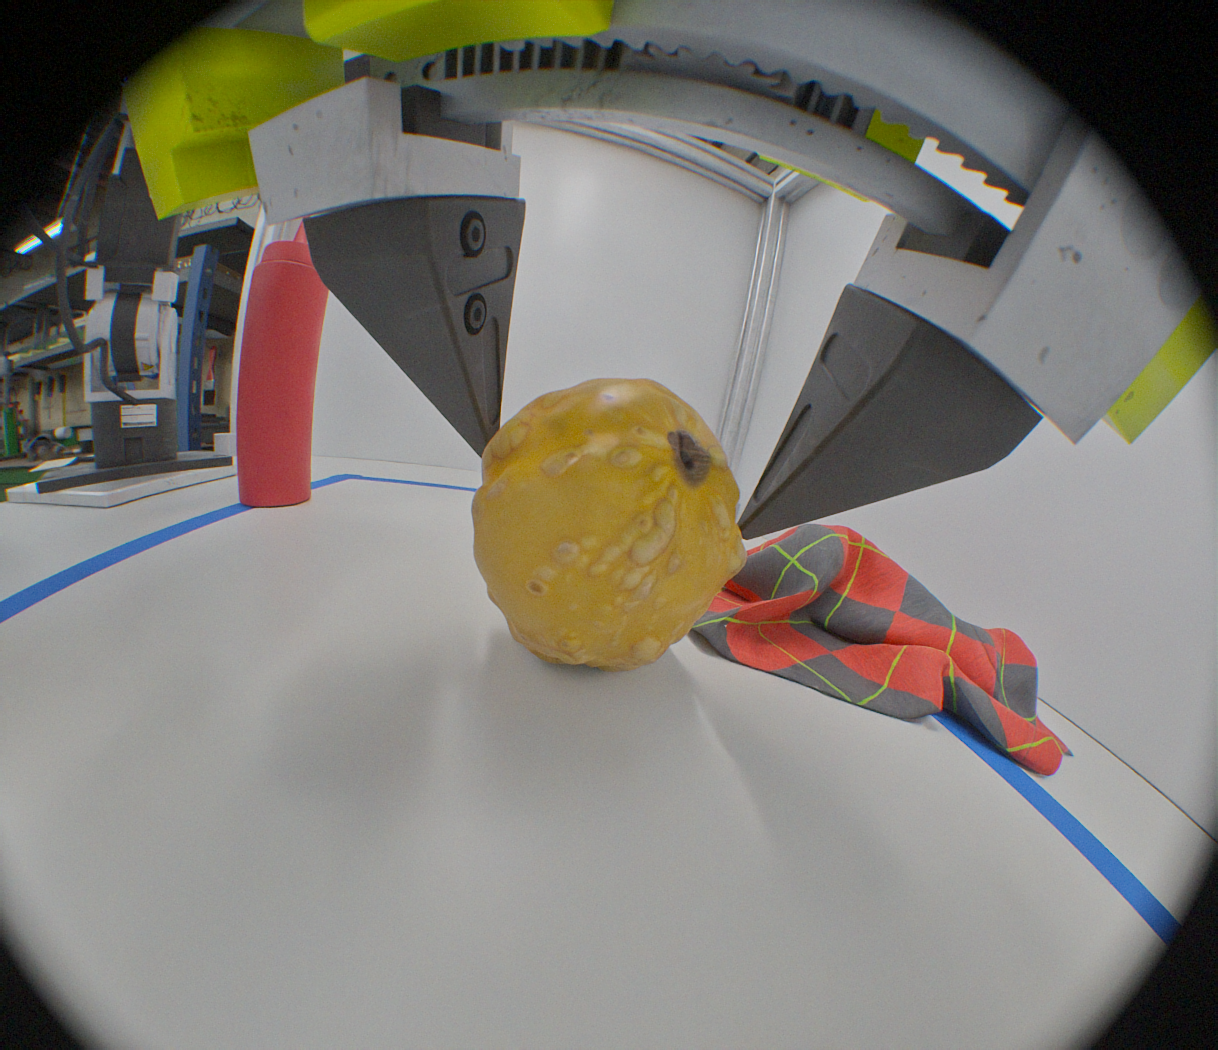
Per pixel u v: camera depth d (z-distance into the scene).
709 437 0.061
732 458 0.540
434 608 0.108
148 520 0.113
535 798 0.055
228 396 0.807
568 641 0.061
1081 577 0.105
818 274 0.334
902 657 0.108
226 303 0.488
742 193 0.367
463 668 0.084
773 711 0.091
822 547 0.132
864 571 0.144
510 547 0.053
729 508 0.066
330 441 0.451
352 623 0.089
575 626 0.059
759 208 0.383
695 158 0.316
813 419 0.051
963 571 0.199
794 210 0.348
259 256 0.273
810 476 0.054
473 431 0.075
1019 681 0.094
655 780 0.063
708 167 0.334
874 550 0.140
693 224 0.394
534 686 0.084
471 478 0.424
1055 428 0.114
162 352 0.140
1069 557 0.114
